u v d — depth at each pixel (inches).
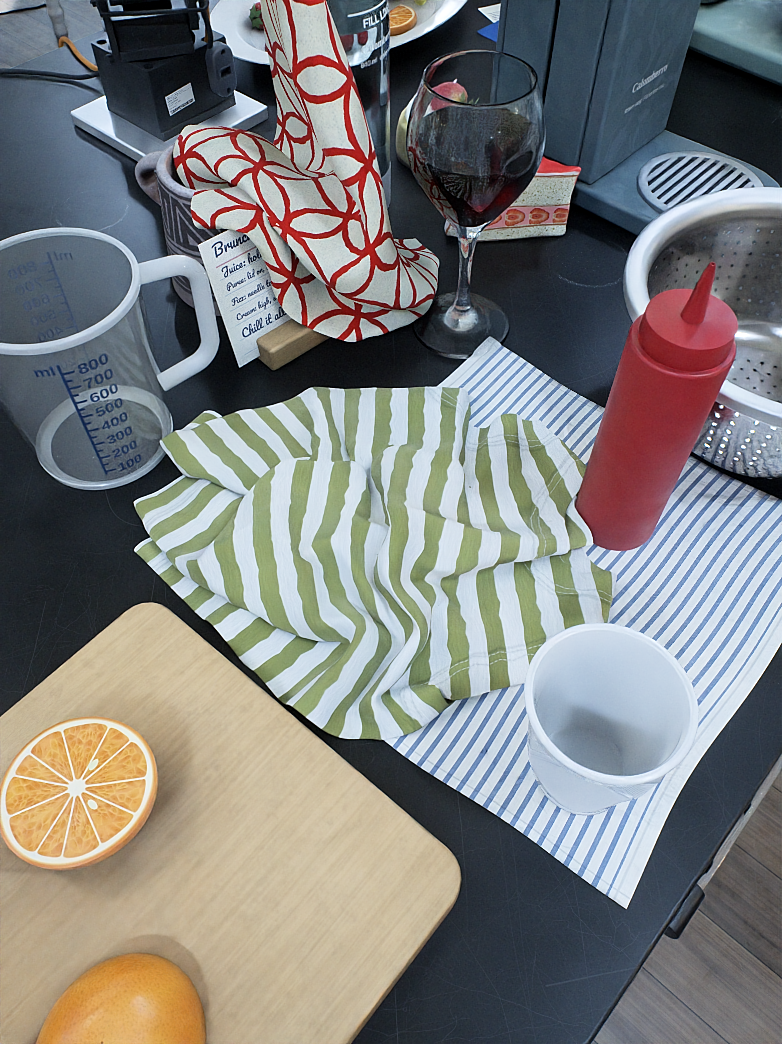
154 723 18.08
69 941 15.58
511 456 22.88
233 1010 14.93
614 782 14.36
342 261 23.37
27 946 15.53
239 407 24.72
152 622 19.53
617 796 16.72
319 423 22.96
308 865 16.37
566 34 26.67
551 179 27.73
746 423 20.25
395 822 16.86
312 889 16.12
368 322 26.23
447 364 25.79
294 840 16.65
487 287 27.93
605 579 20.66
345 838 16.67
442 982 15.96
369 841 16.64
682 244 24.00
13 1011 14.92
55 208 30.52
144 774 16.04
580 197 29.89
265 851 16.53
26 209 30.48
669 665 15.72
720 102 34.92
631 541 21.29
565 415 24.47
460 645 19.60
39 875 16.26
